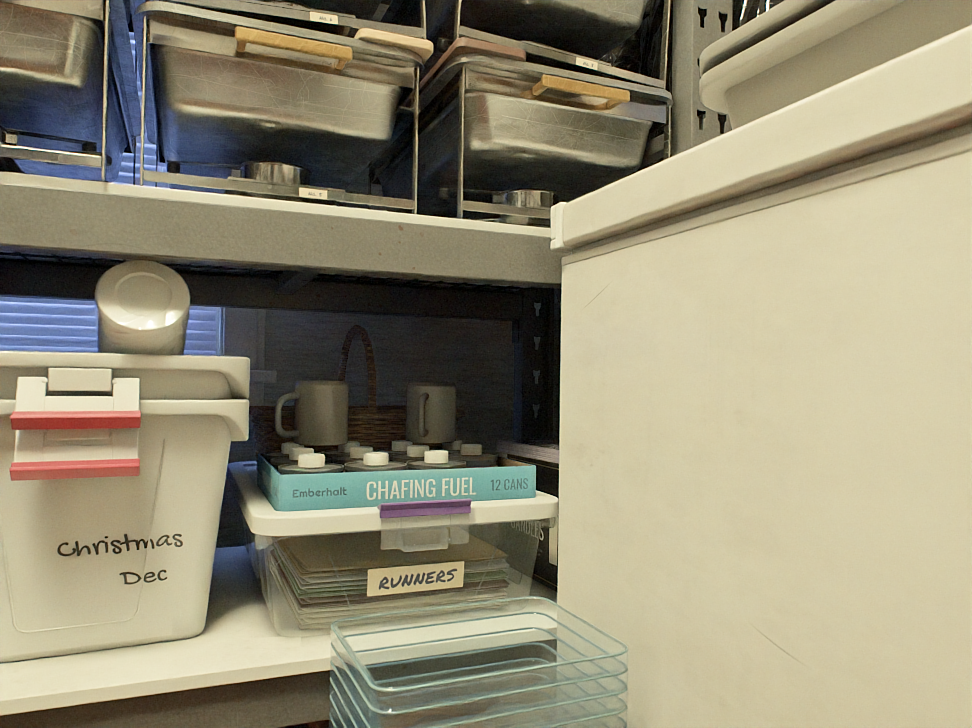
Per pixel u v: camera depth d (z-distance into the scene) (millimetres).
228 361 874
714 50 815
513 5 1063
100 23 826
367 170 1644
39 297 1264
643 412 768
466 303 1548
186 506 884
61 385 789
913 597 483
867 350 520
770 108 785
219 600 1060
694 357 694
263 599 1068
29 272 1243
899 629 492
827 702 545
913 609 483
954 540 459
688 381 702
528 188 1104
